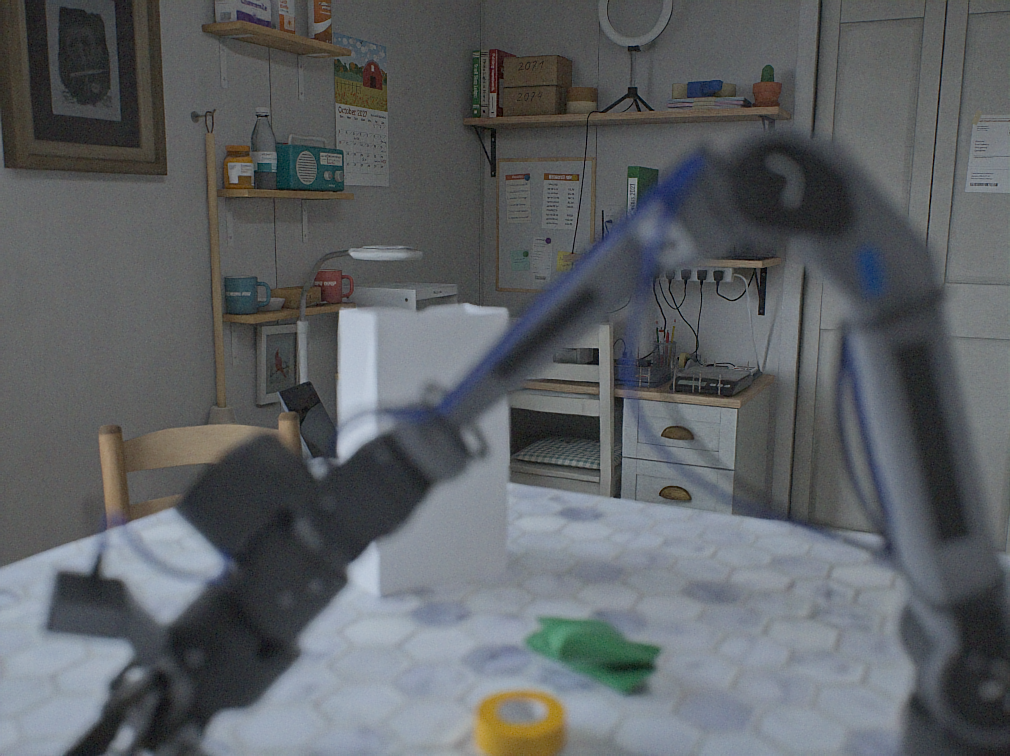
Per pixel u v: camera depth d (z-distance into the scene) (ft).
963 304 10.195
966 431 1.661
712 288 11.196
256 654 1.849
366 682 2.625
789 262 10.744
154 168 7.228
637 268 1.688
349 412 1.822
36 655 2.766
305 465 1.939
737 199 1.581
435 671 2.691
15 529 6.580
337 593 1.905
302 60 8.853
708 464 9.742
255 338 8.612
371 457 1.784
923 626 1.803
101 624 1.753
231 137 8.127
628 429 10.056
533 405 10.285
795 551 3.675
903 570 1.865
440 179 11.279
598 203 11.633
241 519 1.852
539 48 11.654
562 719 2.294
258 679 1.848
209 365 8.121
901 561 1.861
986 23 9.715
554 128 11.728
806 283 10.851
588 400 10.030
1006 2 9.611
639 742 2.340
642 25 11.079
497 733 2.237
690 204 1.597
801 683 2.641
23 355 6.522
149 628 1.819
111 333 7.171
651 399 9.856
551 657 2.735
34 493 6.691
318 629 2.954
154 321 7.536
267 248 8.654
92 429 7.089
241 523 1.851
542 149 11.836
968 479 1.661
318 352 9.457
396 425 1.802
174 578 3.352
